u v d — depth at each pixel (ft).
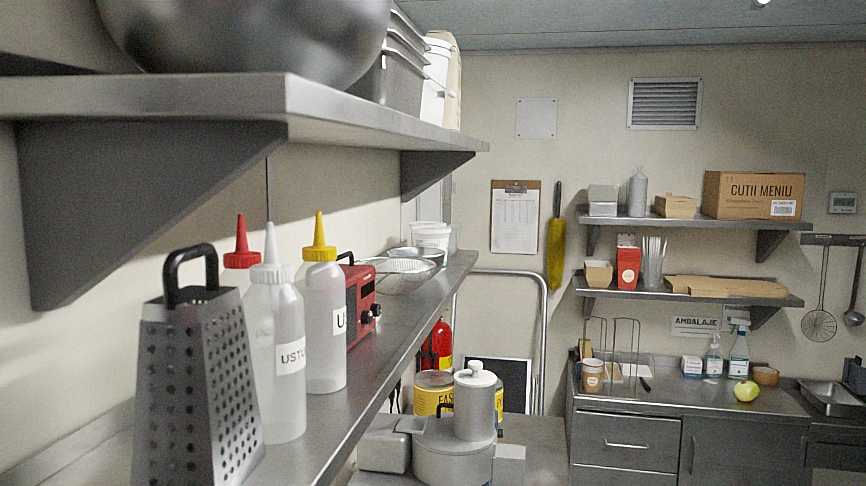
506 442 6.328
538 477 5.635
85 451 2.031
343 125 1.757
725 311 8.323
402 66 3.086
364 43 1.936
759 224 7.195
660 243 8.357
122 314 2.215
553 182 8.511
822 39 7.445
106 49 2.079
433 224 5.871
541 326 8.529
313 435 2.186
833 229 7.908
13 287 1.748
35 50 1.790
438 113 4.254
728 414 7.093
